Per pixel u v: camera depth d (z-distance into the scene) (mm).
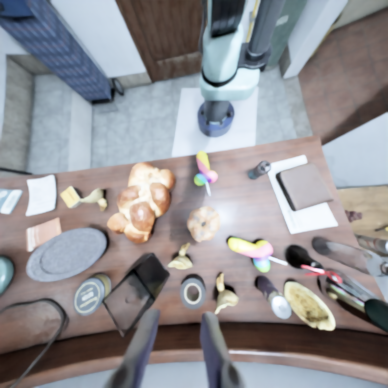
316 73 1208
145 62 1216
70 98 1216
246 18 1042
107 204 322
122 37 1063
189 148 495
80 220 321
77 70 1037
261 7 248
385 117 638
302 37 1027
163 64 1241
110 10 955
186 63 1251
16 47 1141
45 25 849
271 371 203
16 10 806
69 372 226
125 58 1179
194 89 544
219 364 63
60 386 230
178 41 1115
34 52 955
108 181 333
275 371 203
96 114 1390
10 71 1170
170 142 1239
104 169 341
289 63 1140
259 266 235
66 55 958
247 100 508
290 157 296
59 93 1235
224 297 224
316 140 298
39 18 830
